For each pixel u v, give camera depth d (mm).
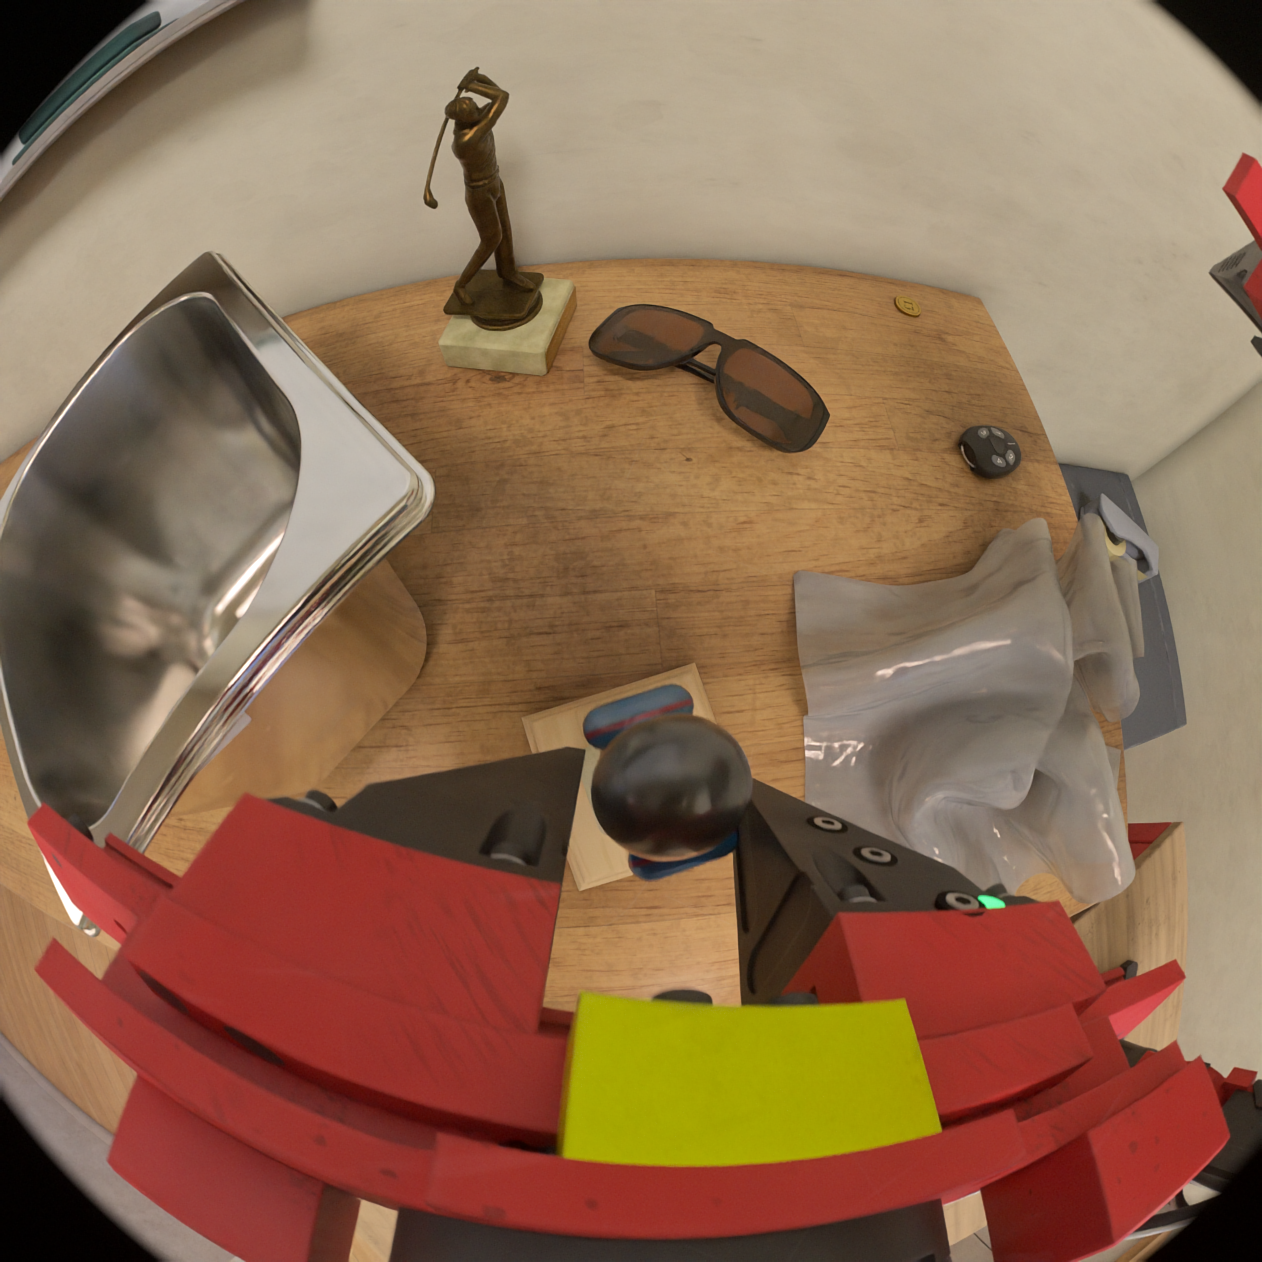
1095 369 463
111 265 200
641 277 357
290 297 329
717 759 71
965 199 286
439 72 182
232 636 105
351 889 50
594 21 165
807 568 305
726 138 260
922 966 54
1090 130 173
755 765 277
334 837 56
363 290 349
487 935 50
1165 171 168
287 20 97
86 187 115
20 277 129
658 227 339
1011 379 361
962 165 254
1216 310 292
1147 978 55
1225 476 500
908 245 345
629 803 69
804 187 300
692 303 352
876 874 78
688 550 304
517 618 289
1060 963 52
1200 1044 360
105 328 255
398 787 78
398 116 206
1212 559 559
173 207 191
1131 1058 198
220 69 105
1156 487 672
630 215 326
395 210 282
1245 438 435
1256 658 466
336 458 118
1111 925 289
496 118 171
